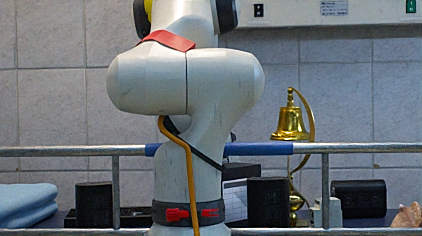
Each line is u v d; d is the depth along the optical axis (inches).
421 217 62.69
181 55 47.66
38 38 86.68
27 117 87.07
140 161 86.20
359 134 84.19
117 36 85.97
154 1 54.17
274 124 84.89
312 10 80.85
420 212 63.21
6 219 66.60
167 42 48.59
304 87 84.51
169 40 48.76
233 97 47.41
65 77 86.58
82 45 86.32
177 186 47.21
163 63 47.17
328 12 80.71
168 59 47.37
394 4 80.17
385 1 80.23
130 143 86.22
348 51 84.01
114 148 57.33
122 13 85.84
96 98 86.37
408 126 83.75
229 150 56.52
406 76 83.61
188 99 47.30
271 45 84.64
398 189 84.04
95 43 86.18
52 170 87.07
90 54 86.27
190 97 47.23
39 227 72.19
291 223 70.65
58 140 86.86
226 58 47.63
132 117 86.11
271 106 84.85
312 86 84.43
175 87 46.99
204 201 47.47
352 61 84.02
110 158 86.46
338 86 84.21
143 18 58.41
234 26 59.59
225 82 47.14
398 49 83.57
